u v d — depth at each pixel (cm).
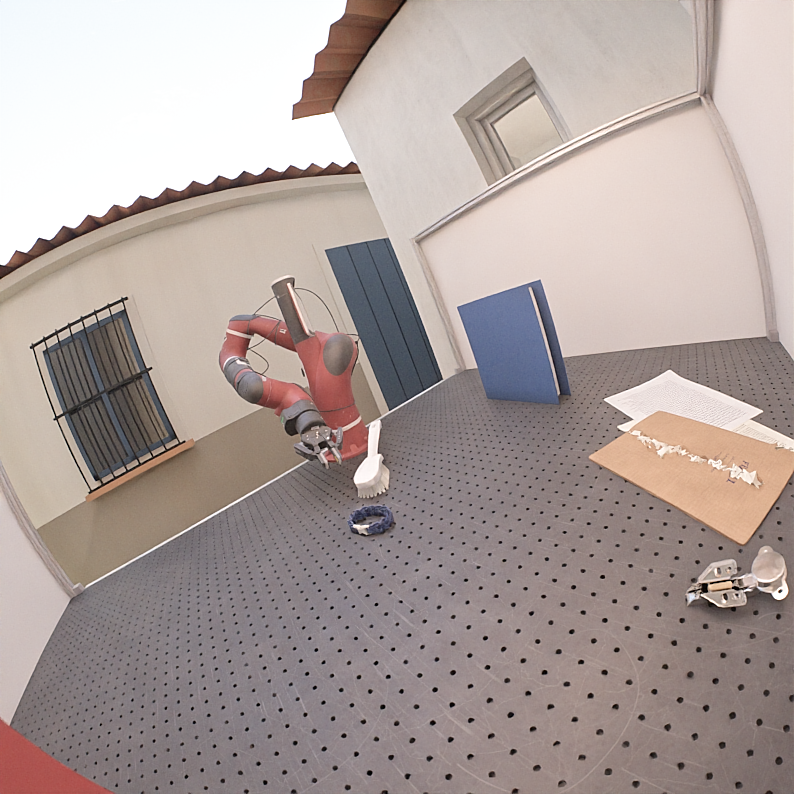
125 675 25.9
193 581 51.4
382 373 318.7
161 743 15.5
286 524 65.0
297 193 263.4
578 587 25.7
